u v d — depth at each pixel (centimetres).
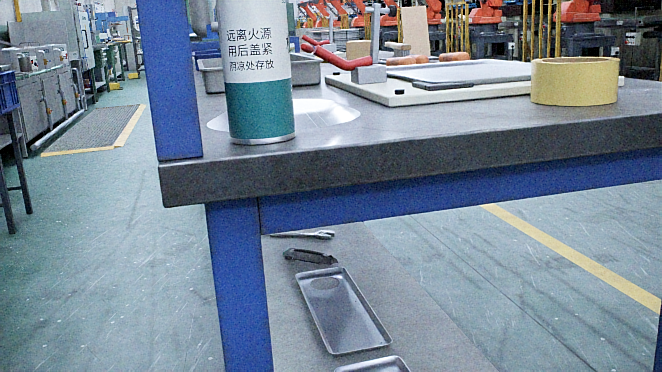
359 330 145.8
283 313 157.2
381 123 61.8
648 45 832.2
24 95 501.1
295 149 51.7
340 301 161.6
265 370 59.5
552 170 62.4
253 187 51.4
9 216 295.2
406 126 59.2
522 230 259.9
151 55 47.6
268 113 53.8
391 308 156.3
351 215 58.2
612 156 63.8
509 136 56.0
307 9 2270.7
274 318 154.8
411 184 58.9
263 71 52.8
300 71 102.4
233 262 55.8
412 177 54.8
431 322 147.7
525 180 62.0
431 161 54.8
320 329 146.8
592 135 58.2
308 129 60.9
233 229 55.0
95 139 550.1
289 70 55.1
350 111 67.8
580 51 751.4
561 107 65.2
